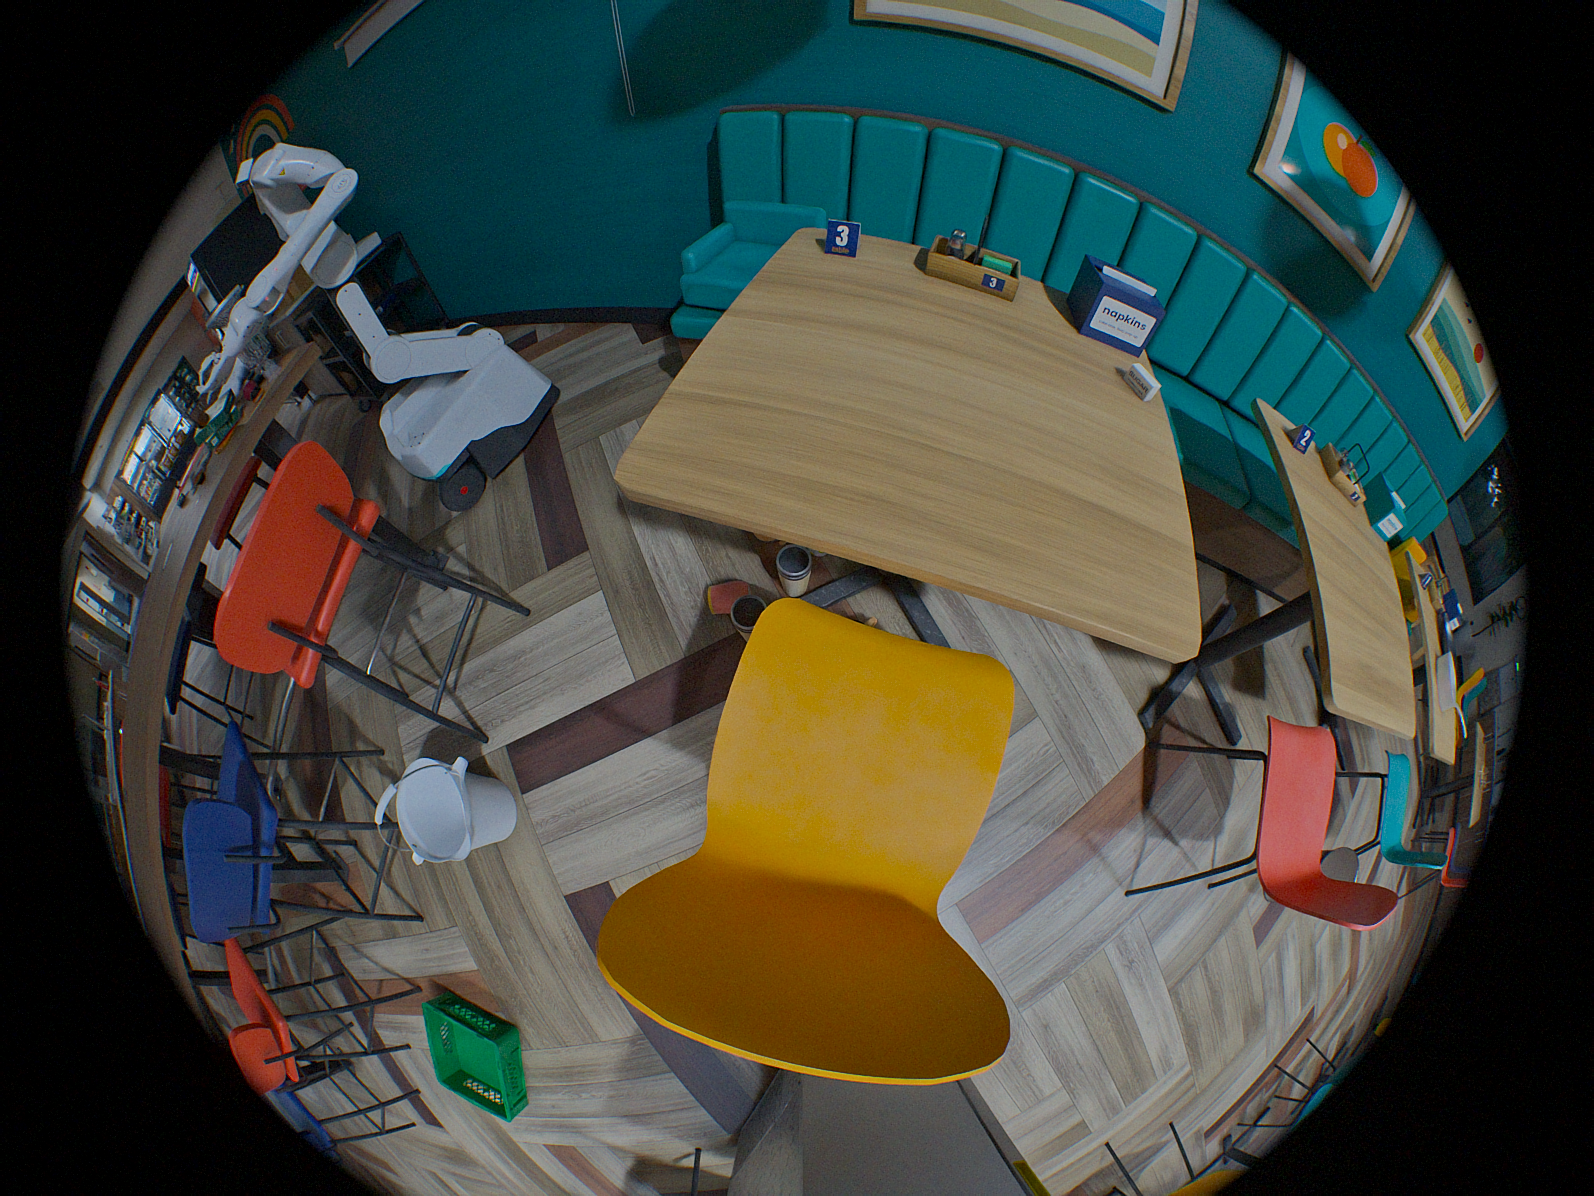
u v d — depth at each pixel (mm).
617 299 1645
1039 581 430
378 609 1238
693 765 1066
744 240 1046
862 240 721
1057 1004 750
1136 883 874
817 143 802
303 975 547
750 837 589
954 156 736
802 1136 366
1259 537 959
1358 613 394
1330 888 315
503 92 627
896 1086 561
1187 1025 590
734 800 615
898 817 609
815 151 826
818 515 462
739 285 950
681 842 989
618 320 1762
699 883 464
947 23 393
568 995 793
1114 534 452
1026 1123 544
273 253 826
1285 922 653
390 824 749
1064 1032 701
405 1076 477
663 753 1077
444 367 1081
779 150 846
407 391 1171
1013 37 368
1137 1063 571
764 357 562
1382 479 414
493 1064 621
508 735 1084
